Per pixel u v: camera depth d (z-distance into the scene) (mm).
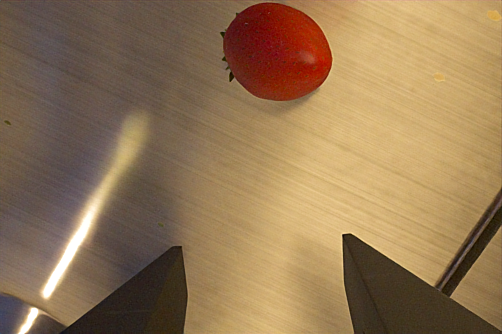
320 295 351
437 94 286
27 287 398
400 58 282
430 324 165
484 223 310
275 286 355
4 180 363
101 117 329
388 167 307
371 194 316
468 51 274
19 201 367
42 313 400
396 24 276
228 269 356
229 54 271
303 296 354
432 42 276
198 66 305
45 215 368
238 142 319
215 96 310
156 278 189
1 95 337
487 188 301
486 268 320
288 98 272
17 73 328
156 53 306
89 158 343
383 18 276
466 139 292
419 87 286
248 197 332
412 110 292
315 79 264
